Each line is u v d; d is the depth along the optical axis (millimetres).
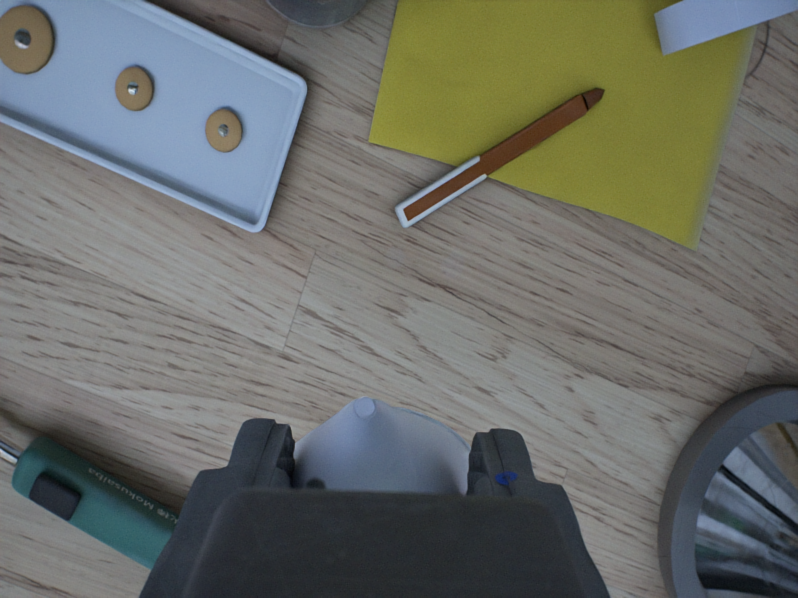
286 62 345
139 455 357
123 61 328
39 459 325
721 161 393
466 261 374
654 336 400
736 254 403
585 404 398
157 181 335
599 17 368
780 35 390
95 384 349
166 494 362
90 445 352
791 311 415
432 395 381
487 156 358
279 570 52
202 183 341
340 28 347
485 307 380
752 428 402
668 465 413
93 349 346
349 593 50
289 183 353
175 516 356
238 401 363
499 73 363
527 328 386
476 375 384
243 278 355
